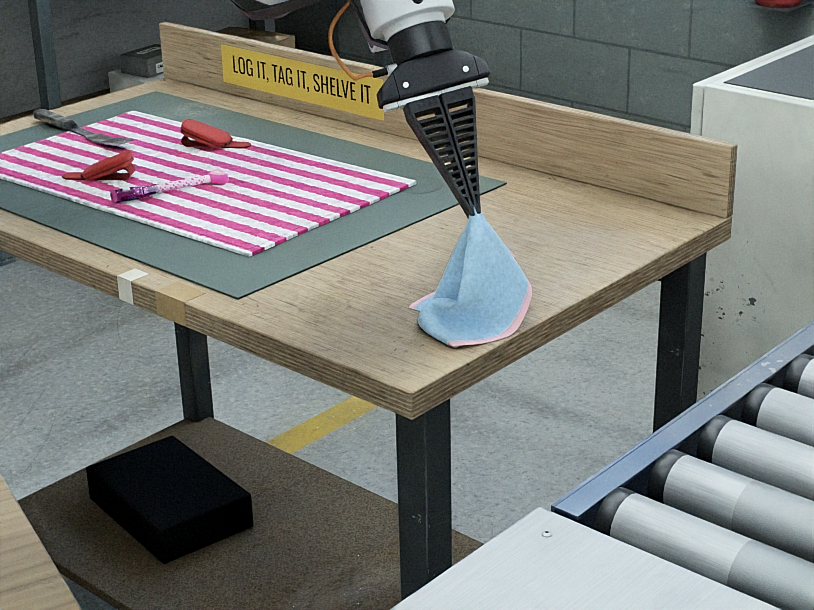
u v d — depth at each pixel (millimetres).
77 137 2016
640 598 987
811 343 1361
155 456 2285
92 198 1785
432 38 1403
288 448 2931
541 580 1009
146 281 1559
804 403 1238
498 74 4607
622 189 1780
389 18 1396
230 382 3206
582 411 3047
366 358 1376
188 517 2120
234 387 3183
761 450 1177
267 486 2309
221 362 3298
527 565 1026
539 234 1660
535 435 2958
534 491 2760
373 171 1851
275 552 2137
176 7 4874
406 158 1912
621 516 1095
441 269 1571
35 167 1902
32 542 1244
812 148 1892
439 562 1454
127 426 3030
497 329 1417
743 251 2017
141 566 2110
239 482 2322
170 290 1534
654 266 1589
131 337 3431
